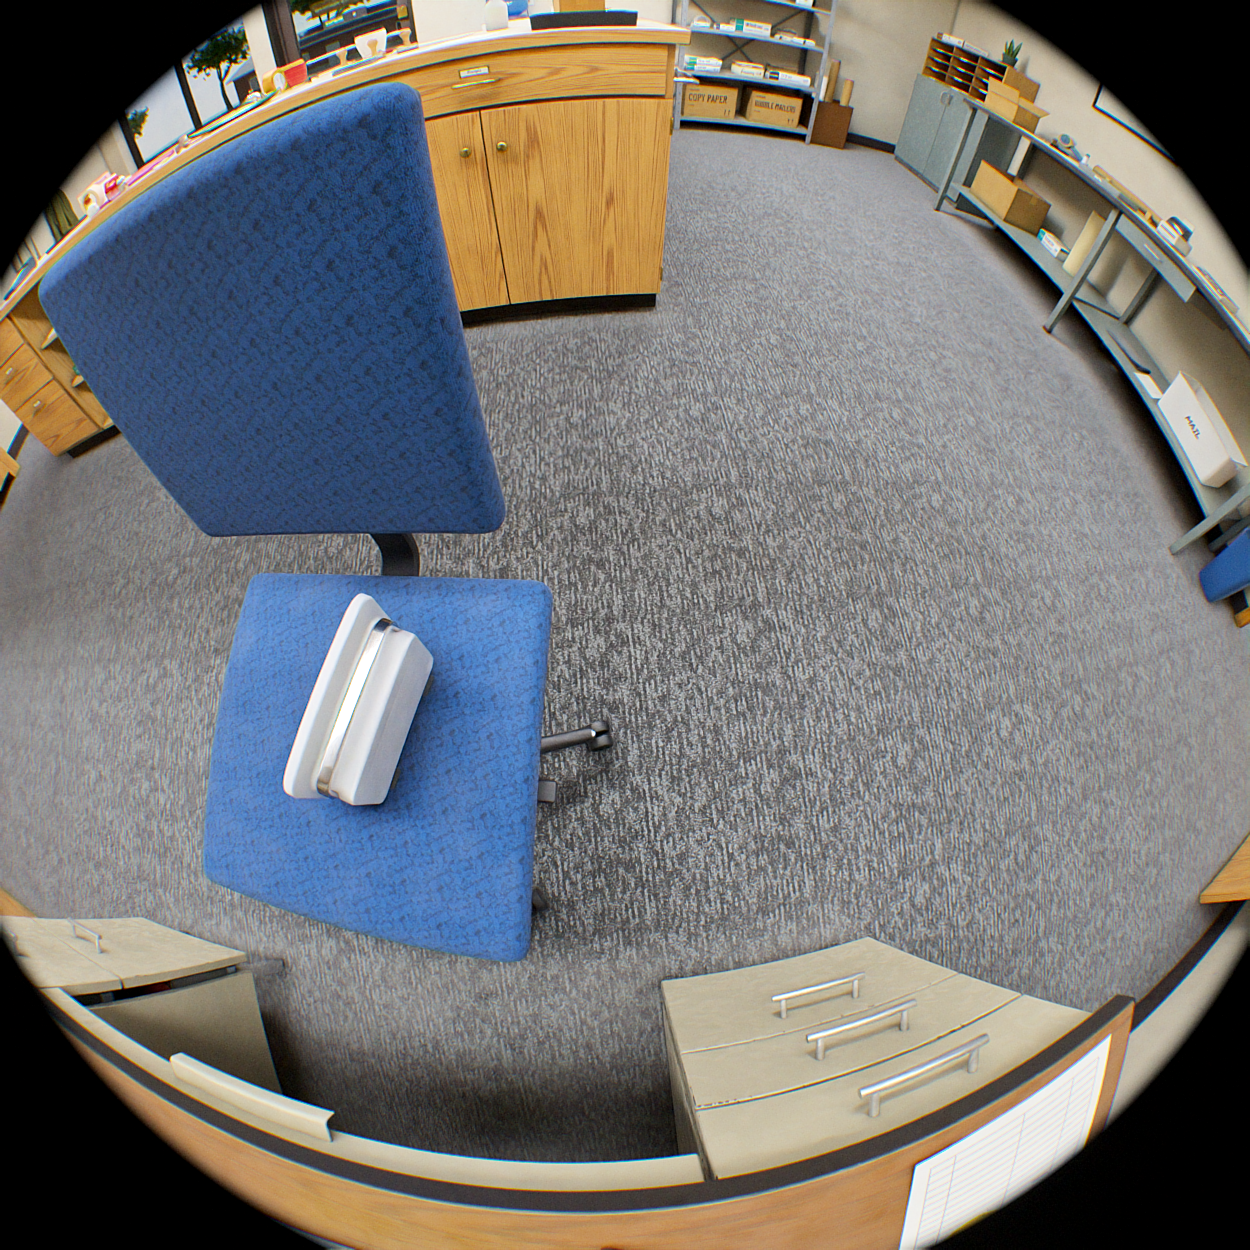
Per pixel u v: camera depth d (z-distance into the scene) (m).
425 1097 0.679
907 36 1.552
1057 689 1.040
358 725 0.438
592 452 1.269
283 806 0.508
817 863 0.909
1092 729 0.993
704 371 1.393
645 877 0.902
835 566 1.158
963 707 1.028
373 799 0.473
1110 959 0.723
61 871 0.731
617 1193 0.178
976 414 1.396
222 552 1.158
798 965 0.666
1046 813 0.918
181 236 0.179
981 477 1.289
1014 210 1.661
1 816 0.728
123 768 0.904
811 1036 0.367
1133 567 1.197
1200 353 1.057
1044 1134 0.137
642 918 0.871
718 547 1.170
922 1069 0.243
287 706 0.557
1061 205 1.562
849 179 2.219
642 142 0.908
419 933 0.464
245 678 0.568
